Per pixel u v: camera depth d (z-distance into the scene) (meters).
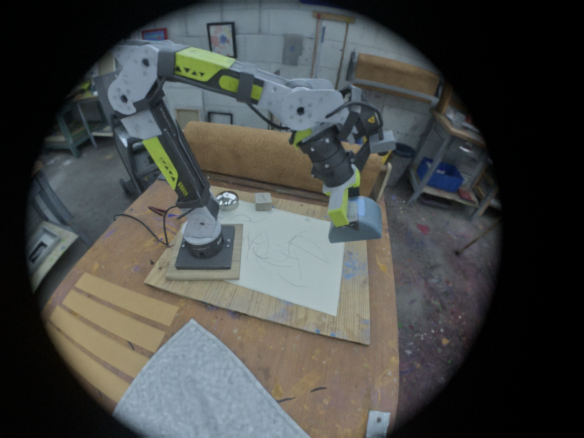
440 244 1.724
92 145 2.902
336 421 0.341
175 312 0.476
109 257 0.571
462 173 1.919
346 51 1.702
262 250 0.584
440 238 1.771
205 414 0.330
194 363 0.404
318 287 0.513
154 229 0.646
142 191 1.275
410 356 1.140
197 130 0.755
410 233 1.805
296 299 0.492
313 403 0.363
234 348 0.430
